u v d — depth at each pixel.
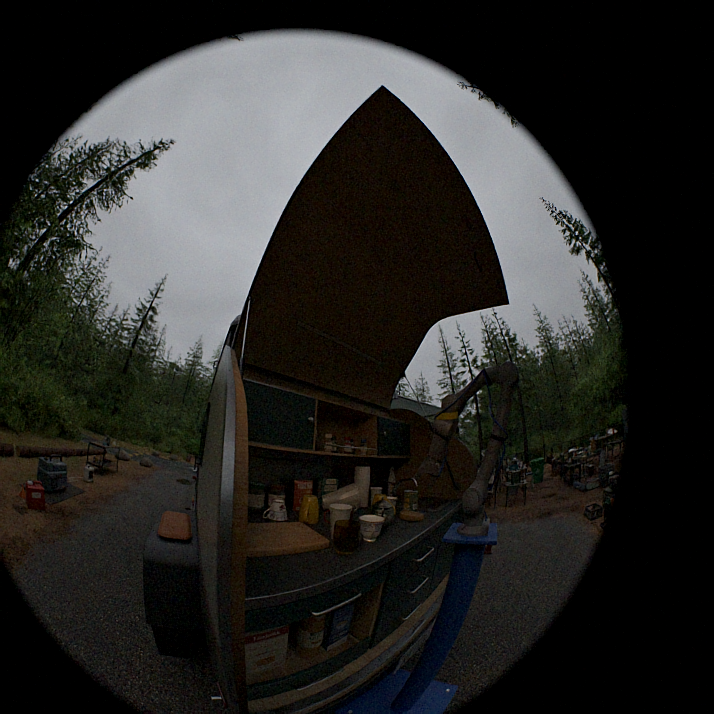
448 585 0.302
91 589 0.369
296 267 0.908
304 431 0.900
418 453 1.275
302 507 0.734
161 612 0.349
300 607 0.268
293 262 0.889
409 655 0.257
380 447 1.156
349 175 0.507
